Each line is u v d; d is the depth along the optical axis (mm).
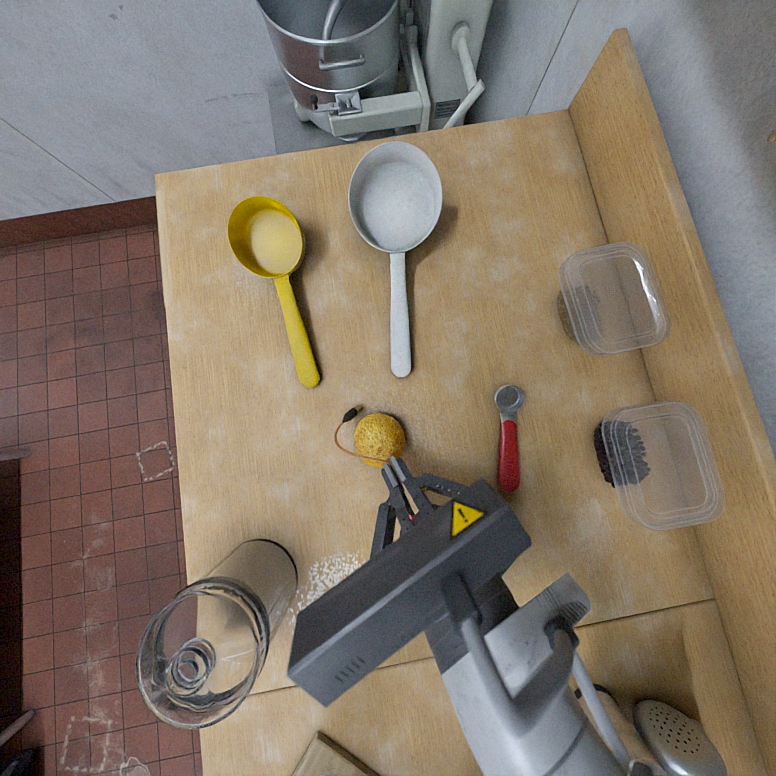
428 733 316
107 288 1322
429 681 322
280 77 885
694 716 319
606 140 366
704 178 306
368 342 373
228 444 356
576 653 127
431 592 112
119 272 1333
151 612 1146
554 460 355
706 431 309
